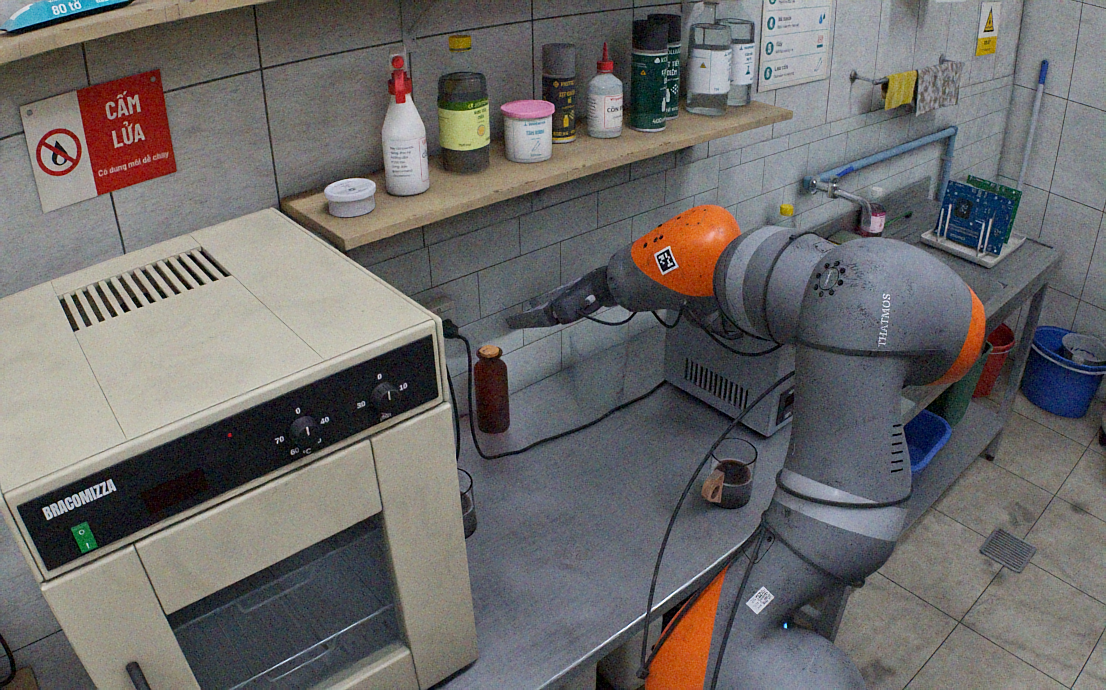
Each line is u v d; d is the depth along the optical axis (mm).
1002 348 3003
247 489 749
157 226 1090
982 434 2657
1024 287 2138
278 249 988
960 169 2869
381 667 975
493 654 1138
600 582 1259
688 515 1389
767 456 1522
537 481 1472
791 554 752
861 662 2083
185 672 771
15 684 1127
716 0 1466
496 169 1287
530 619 1195
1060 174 2952
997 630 2131
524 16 1367
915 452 2583
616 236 1737
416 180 1180
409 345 814
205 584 751
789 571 751
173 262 970
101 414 685
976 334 763
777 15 1808
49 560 625
